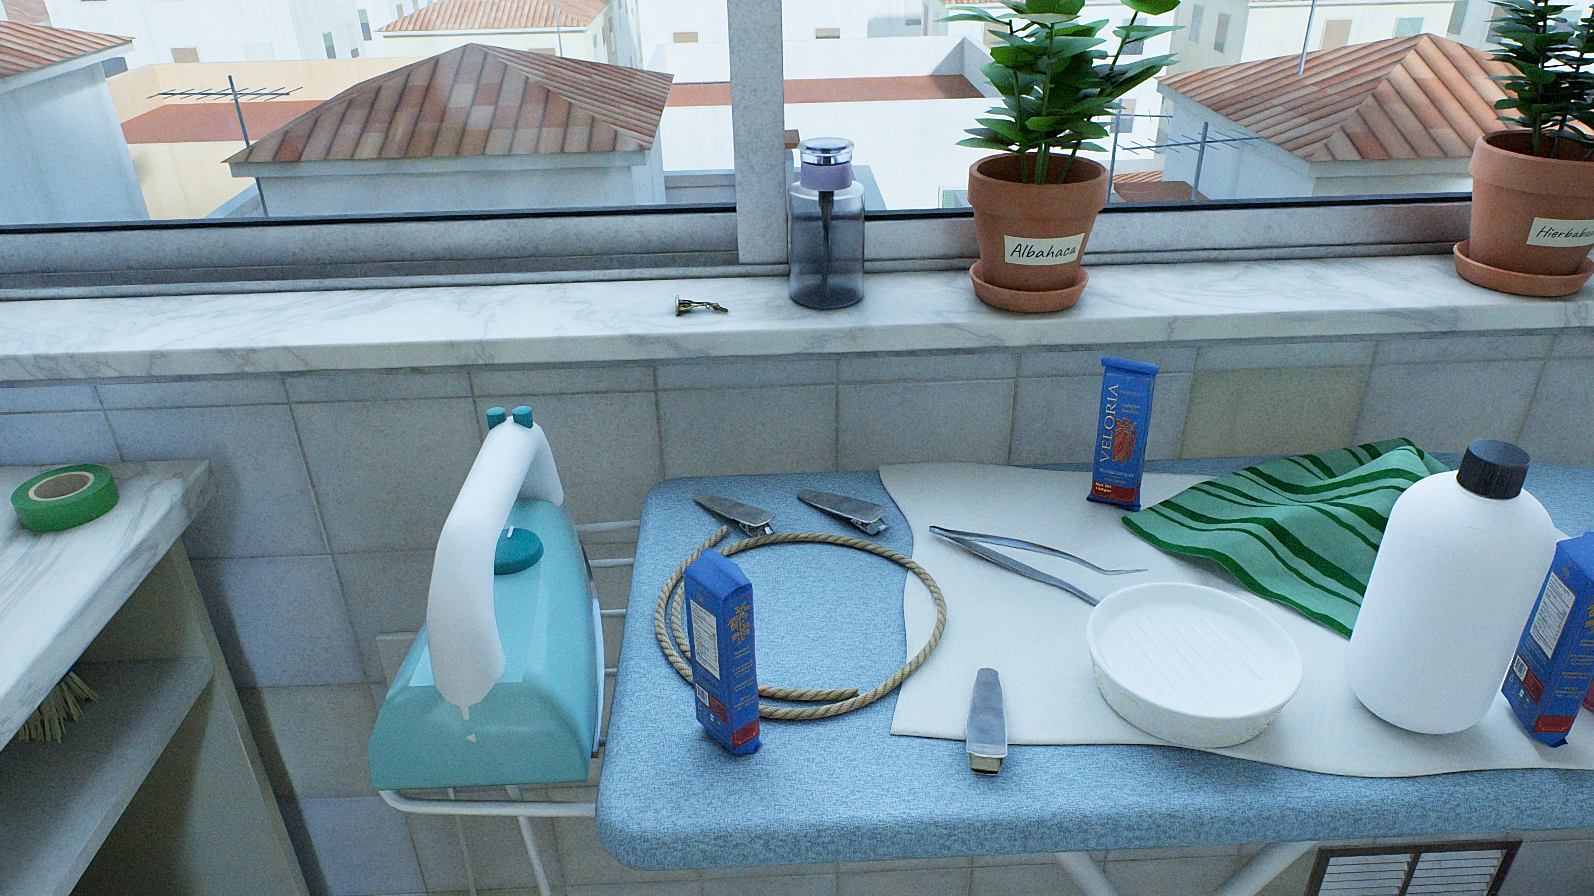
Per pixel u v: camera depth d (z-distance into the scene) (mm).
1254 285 858
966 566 719
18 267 921
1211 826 537
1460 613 521
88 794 774
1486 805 539
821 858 537
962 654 640
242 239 917
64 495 781
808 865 1164
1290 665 581
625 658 647
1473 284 850
